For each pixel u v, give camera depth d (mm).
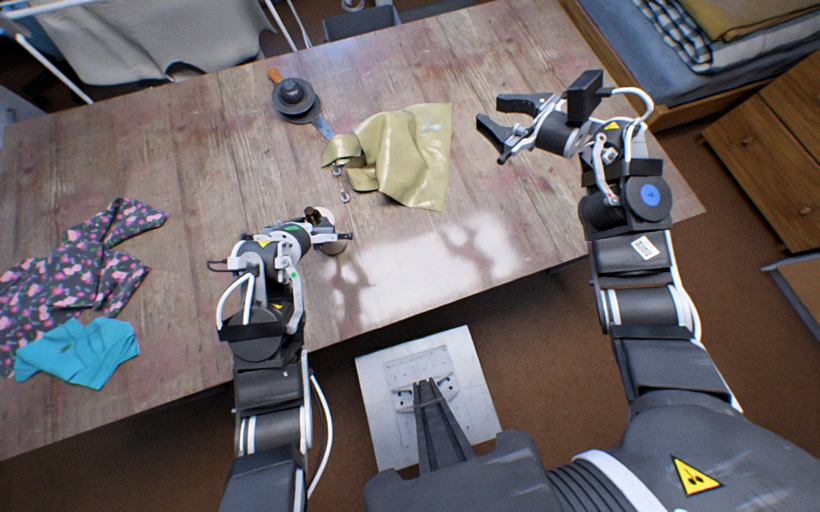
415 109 793
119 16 790
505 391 1261
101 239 681
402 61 851
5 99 1392
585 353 1305
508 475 189
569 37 876
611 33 1392
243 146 767
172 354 614
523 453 211
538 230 693
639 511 150
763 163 1363
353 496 1152
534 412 1237
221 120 792
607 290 359
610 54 1403
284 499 234
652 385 231
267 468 265
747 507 146
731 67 1189
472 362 854
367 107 802
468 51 861
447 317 1354
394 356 859
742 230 1475
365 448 1200
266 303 324
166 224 702
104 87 1765
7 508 1145
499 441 241
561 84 823
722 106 1415
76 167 750
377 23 1434
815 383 1265
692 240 1461
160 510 1141
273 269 331
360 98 812
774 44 1130
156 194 726
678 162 1594
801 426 1217
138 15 802
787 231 1357
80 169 748
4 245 688
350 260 674
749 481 155
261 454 284
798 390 1257
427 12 1933
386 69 842
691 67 1172
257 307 319
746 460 163
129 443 1209
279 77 812
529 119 788
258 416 346
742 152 1424
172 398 590
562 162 748
